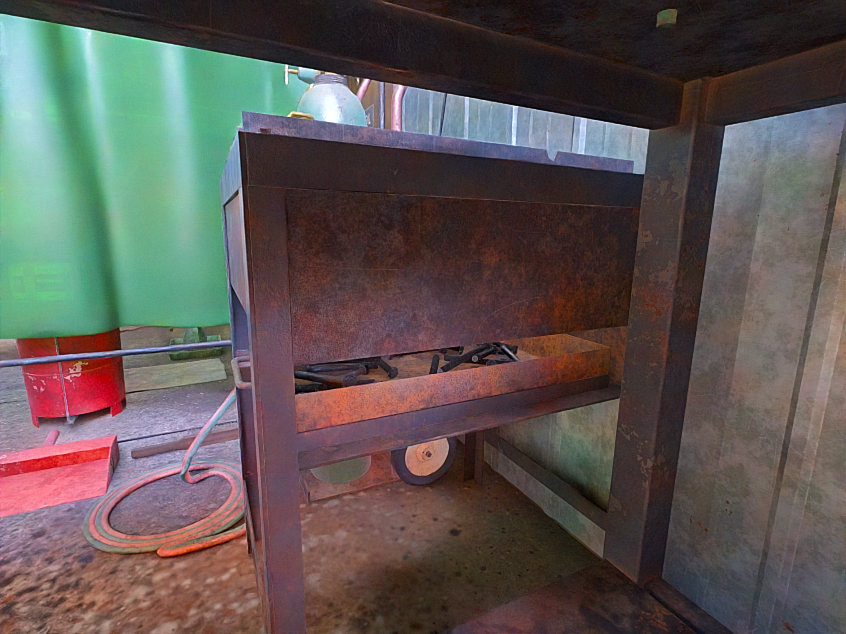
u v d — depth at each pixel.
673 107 0.519
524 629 0.563
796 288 0.590
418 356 0.927
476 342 0.571
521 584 0.885
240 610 0.815
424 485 1.224
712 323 0.692
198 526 1.019
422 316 0.527
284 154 0.420
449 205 0.517
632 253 0.676
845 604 0.568
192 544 0.958
